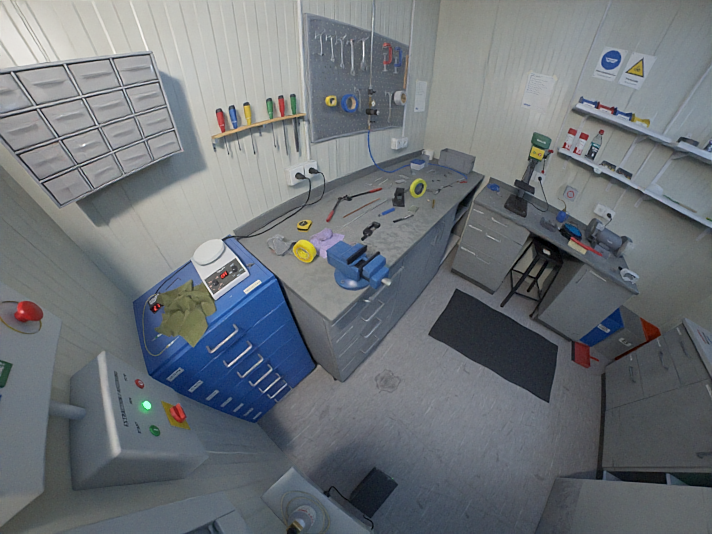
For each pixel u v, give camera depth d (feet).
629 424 2.363
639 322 3.835
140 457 0.573
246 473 1.645
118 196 1.476
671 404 1.786
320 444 3.555
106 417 0.550
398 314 5.050
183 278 2.392
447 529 2.323
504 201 5.006
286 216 3.691
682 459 1.242
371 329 3.924
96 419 0.529
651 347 2.711
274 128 2.734
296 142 3.066
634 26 1.500
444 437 3.654
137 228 1.810
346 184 4.641
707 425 1.166
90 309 1.099
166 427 0.882
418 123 5.671
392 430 3.817
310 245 2.722
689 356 1.793
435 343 5.265
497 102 4.273
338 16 2.135
